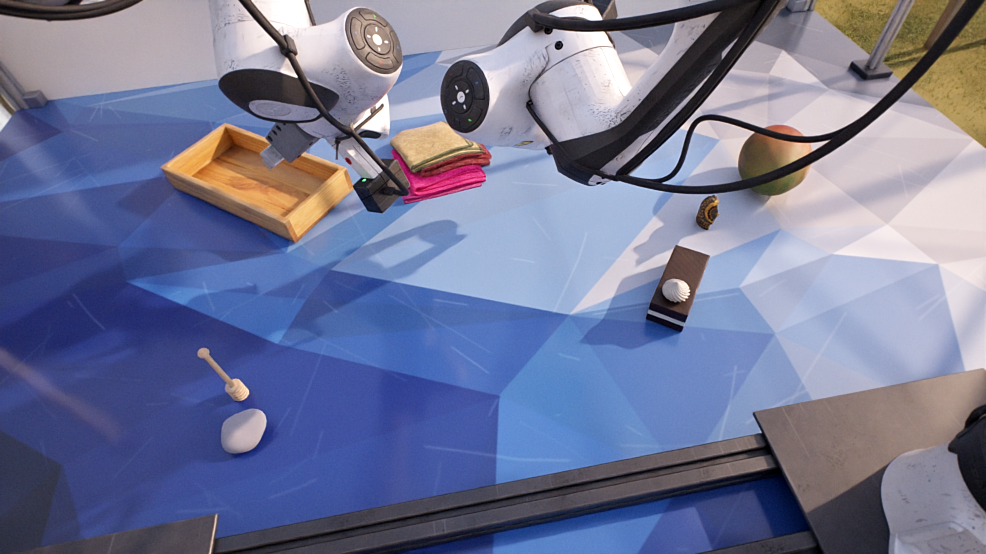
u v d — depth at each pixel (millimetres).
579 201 914
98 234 909
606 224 876
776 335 727
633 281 797
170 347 754
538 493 573
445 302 786
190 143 1068
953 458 474
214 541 547
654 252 832
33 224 932
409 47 1249
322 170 942
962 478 457
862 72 1120
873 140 988
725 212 882
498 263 830
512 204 915
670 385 685
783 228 854
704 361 705
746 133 1017
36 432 678
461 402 682
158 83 1211
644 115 446
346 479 624
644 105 442
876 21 2824
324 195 891
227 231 901
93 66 1159
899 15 1035
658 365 704
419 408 678
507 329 751
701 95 407
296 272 835
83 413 693
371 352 735
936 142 977
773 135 378
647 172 955
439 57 1249
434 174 945
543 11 502
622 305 769
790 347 714
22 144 1089
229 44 499
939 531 465
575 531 578
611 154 488
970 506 447
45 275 852
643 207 898
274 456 646
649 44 1249
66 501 621
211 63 1198
